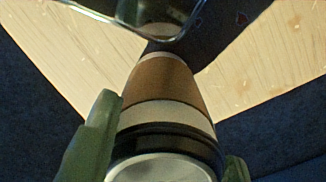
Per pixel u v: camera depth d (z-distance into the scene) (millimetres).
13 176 1709
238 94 226
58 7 184
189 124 124
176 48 202
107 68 213
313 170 1489
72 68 214
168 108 132
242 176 136
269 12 183
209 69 212
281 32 192
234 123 1388
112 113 116
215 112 238
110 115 114
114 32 196
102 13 152
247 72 213
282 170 1623
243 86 221
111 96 125
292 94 1275
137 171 123
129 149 117
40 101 1323
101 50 204
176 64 180
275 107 1324
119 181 126
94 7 150
